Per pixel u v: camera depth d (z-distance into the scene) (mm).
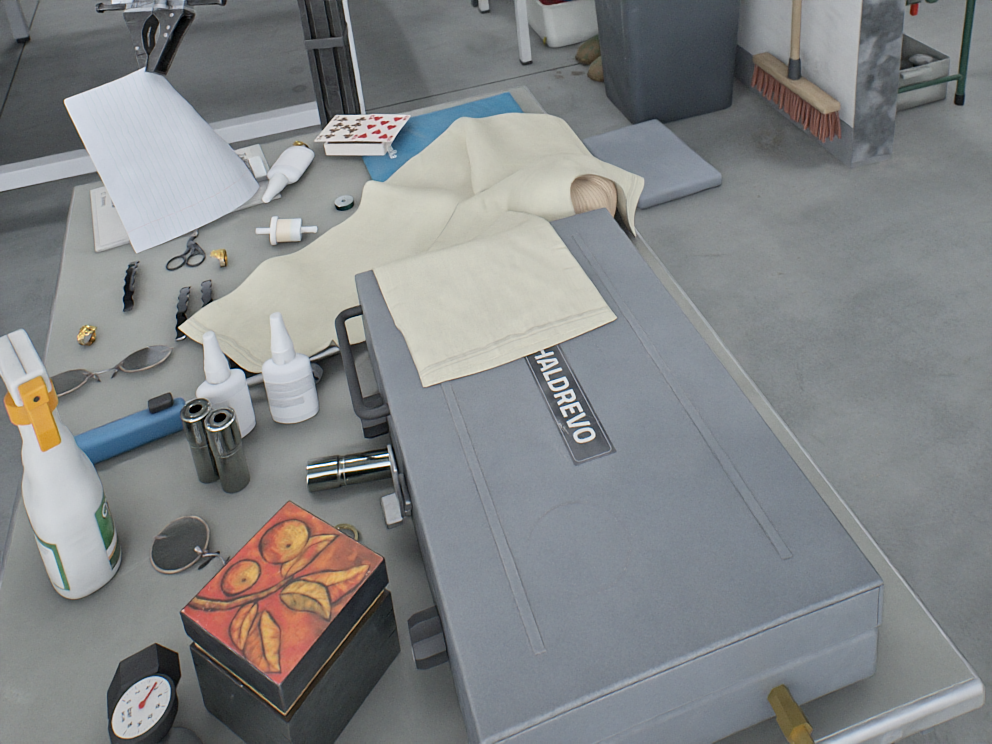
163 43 1218
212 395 921
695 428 792
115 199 1237
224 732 717
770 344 1995
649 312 918
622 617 657
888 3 2378
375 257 1188
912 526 1610
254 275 1152
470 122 1392
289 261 1176
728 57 2797
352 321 1087
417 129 1450
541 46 3380
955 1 3447
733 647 643
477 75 3212
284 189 1352
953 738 1348
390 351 899
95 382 1042
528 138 1396
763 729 688
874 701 700
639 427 797
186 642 776
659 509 728
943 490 1666
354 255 1197
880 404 1838
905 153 2595
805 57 2641
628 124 2840
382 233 1228
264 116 2587
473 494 752
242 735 707
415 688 728
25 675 773
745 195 2472
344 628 687
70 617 807
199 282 1180
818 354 1962
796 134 2721
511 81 3152
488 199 1182
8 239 2569
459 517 735
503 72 3217
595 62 3095
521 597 673
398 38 3541
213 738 715
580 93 3039
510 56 3326
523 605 668
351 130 1426
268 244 1238
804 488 735
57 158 2474
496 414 821
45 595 827
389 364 884
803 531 704
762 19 2818
